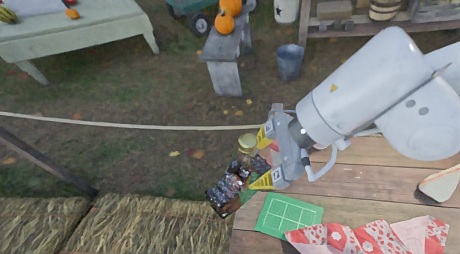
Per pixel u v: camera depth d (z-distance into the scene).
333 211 0.716
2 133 1.274
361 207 0.721
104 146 2.052
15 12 2.405
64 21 2.412
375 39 0.254
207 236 1.208
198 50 2.938
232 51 2.045
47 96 2.451
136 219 1.296
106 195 1.395
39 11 2.466
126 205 1.341
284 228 0.688
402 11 2.573
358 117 0.276
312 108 0.293
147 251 1.193
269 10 3.434
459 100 0.256
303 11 2.292
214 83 2.297
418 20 2.401
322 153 0.850
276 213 0.717
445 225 0.682
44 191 1.825
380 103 0.259
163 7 3.617
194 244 1.186
